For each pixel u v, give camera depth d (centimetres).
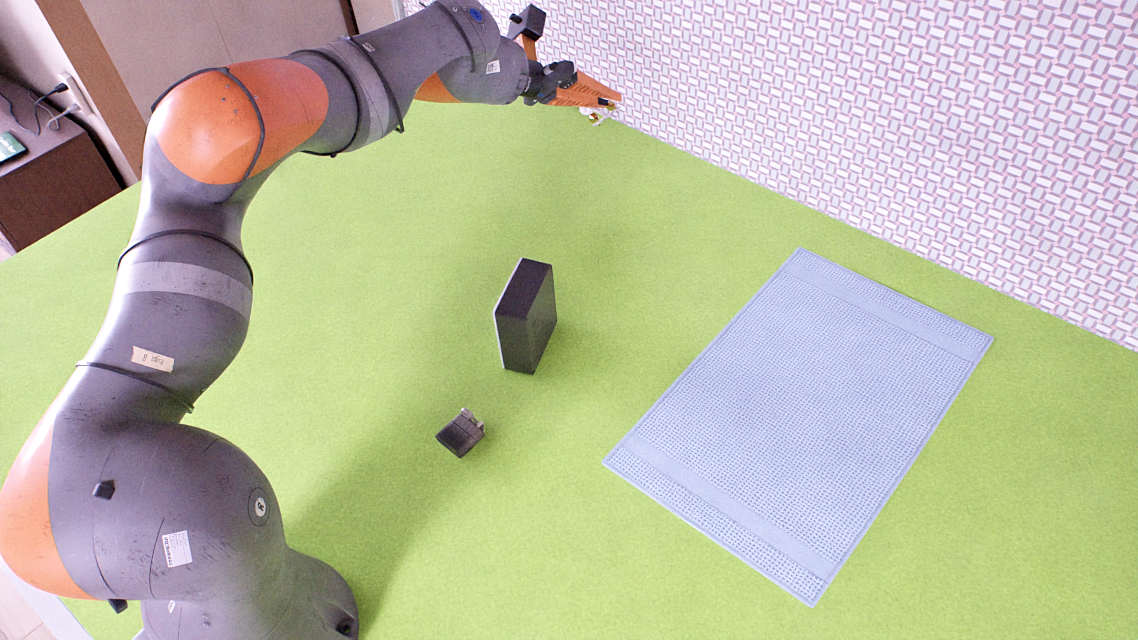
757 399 131.2
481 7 119.2
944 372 132.5
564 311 145.4
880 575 112.4
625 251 154.0
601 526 119.1
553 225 159.5
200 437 81.7
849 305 142.4
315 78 100.6
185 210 95.2
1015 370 132.3
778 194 161.5
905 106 132.9
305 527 121.6
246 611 88.5
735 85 152.4
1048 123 120.0
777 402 130.6
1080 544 113.7
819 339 138.1
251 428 133.3
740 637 108.2
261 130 91.8
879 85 133.6
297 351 143.0
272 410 135.3
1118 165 117.4
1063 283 134.1
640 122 174.7
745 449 125.6
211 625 87.9
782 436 126.7
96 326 149.3
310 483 126.3
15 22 250.6
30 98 274.6
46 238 164.9
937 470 121.9
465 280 151.5
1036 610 108.4
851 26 130.5
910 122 134.0
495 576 115.2
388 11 288.9
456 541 118.9
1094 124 116.1
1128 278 126.6
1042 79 116.8
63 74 247.8
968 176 133.3
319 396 136.6
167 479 77.1
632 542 117.3
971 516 117.1
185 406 90.9
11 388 141.3
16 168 252.5
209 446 81.3
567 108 182.9
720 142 163.4
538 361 137.9
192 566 78.1
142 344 83.5
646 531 118.2
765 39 142.1
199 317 85.9
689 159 169.7
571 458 126.5
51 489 76.6
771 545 115.6
